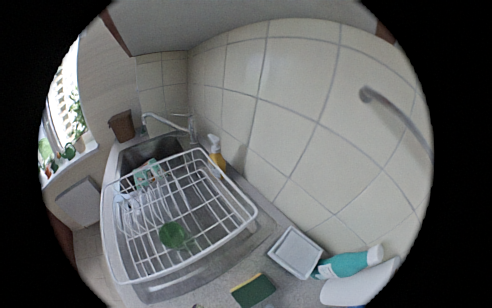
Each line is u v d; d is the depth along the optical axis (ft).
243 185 1.360
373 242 0.265
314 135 0.600
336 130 0.477
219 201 1.191
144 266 0.490
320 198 0.676
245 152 1.216
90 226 1.563
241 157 1.307
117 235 0.580
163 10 0.204
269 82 0.695
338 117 0.443
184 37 0.780
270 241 0.876
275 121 0.795
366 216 0.368
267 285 0.485
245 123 1.054
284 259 0.564
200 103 1.664
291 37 0.411
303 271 0.463
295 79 0.548
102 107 1.350
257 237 0.902
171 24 0.419
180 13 0.299
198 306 0.315
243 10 0.333
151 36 0.513
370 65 0.166
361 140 0.368
